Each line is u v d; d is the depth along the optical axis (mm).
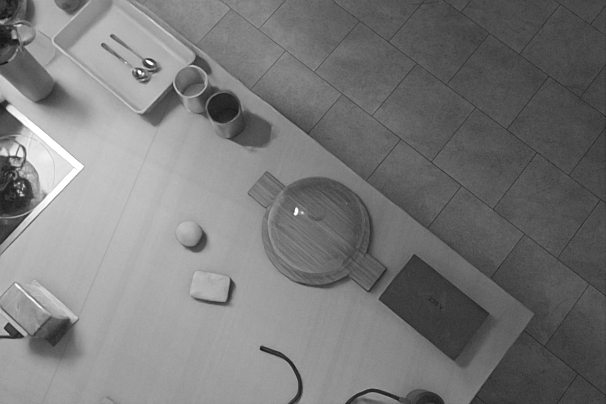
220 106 1457
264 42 2534
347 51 2527
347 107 2471
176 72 1403
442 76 2503
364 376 1344
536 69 2511
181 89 1464
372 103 2475
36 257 1401
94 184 1441
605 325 2278
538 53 2527
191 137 1468
